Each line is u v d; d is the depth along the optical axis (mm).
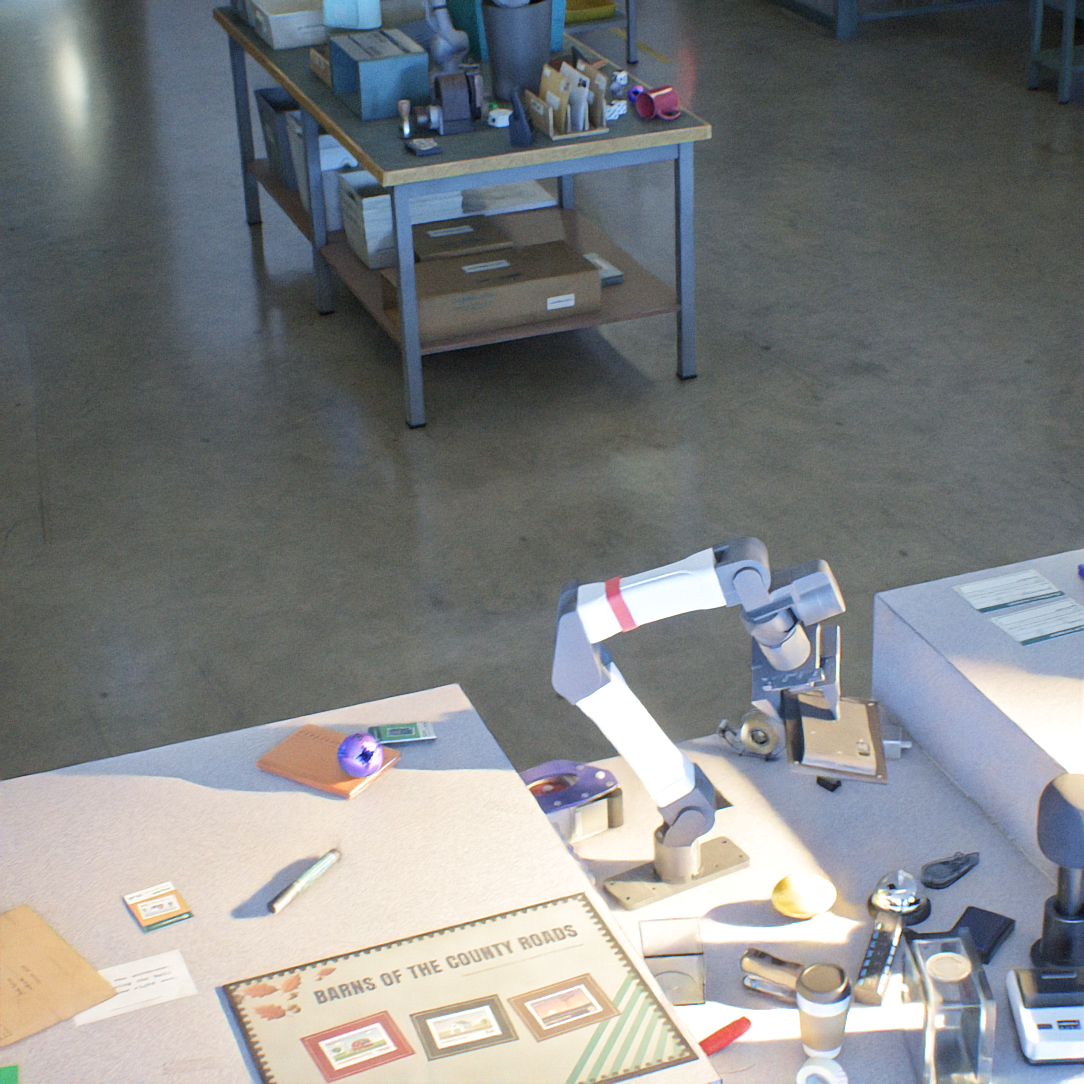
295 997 2566
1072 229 8075
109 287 7949
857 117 9421
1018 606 3321
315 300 7748
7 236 8495
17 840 2880
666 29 10858
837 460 6419
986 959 2858
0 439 6797
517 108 6467
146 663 5537
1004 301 7472
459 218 7290
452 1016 2524
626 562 5911
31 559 6070
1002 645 3220
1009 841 3103
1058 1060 2681
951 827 3139
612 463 6464
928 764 3284
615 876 3050
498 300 6736
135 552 6082
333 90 7069
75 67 10678
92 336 7530
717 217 8353
